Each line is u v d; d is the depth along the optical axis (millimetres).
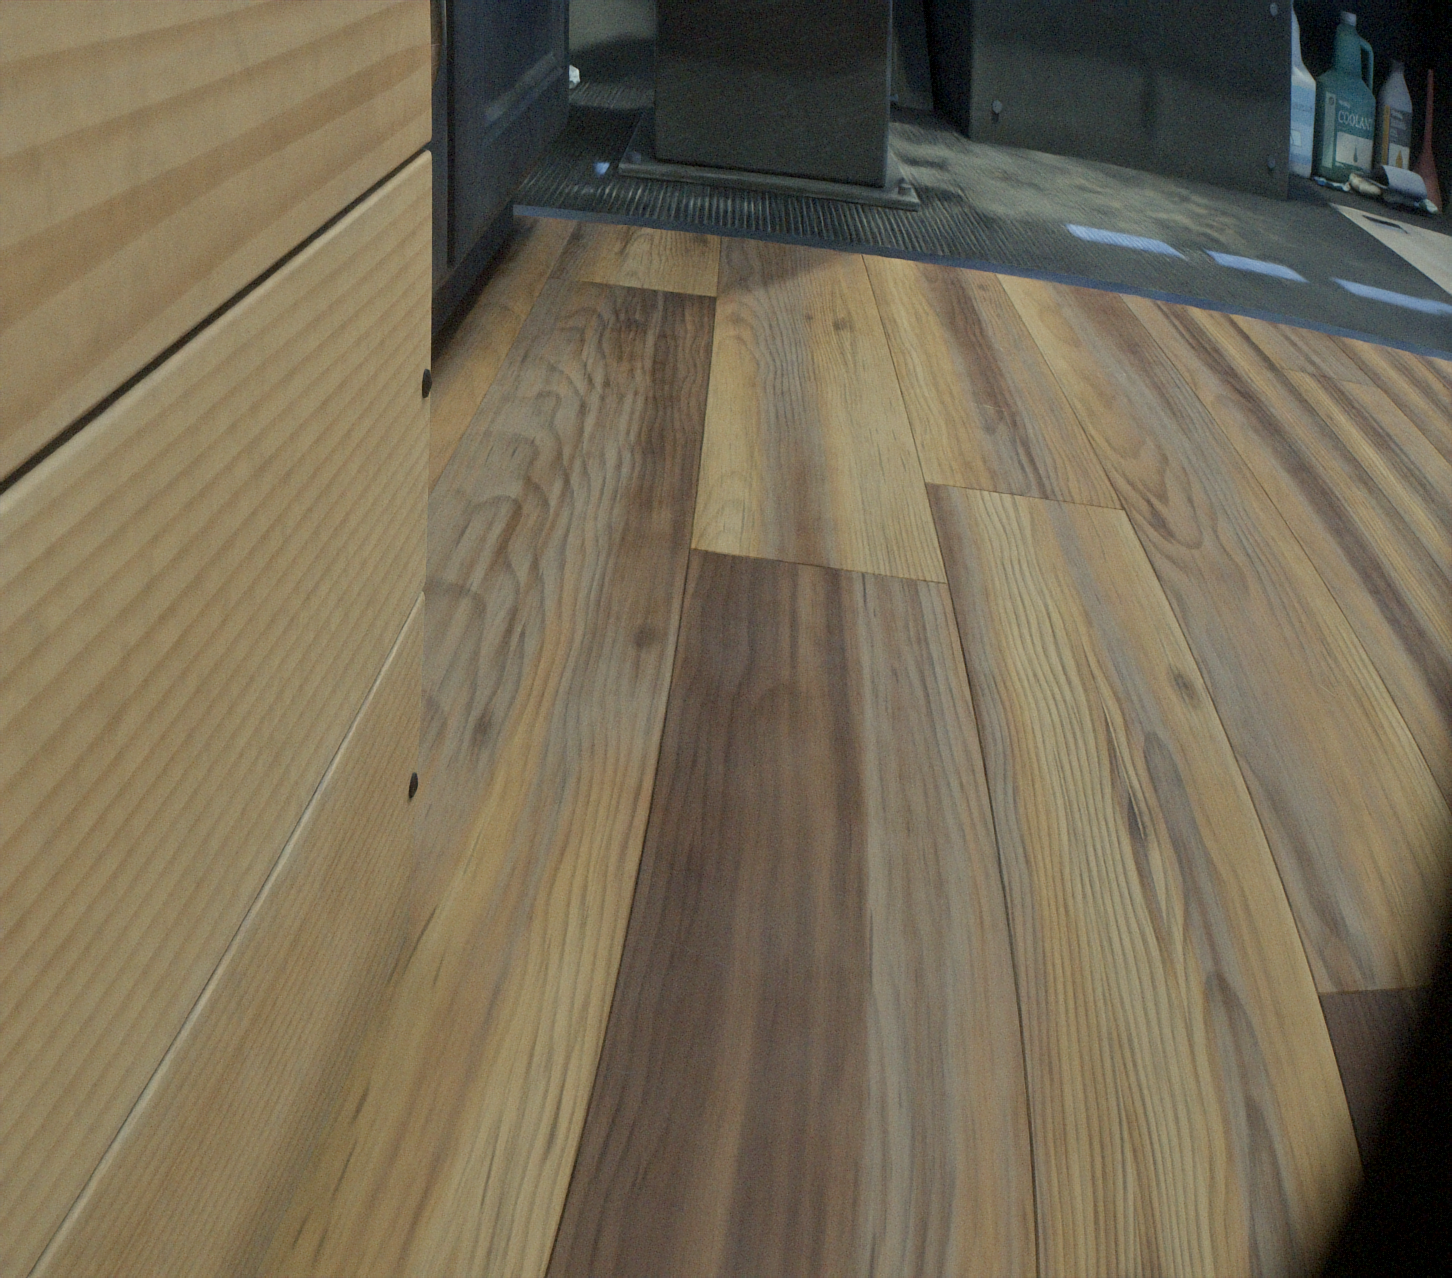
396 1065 358
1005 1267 239
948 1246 252
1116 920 336
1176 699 435
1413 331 829
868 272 1050
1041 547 579
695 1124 317
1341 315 887
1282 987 273
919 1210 267
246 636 239
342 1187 319
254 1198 283
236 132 215
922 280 1023
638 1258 281
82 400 174
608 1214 296
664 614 573
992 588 551
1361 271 1034
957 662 500
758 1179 294
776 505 661
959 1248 250
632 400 812
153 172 188
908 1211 268
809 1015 344
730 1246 277
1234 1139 234
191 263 203
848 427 747
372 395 303
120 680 192
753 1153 303
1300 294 954
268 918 268
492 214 824
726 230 1182
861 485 672
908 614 543
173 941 220
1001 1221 252
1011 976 332
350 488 293
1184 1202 226
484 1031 365
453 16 716
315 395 264
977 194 1335
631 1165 309
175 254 197
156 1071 222
